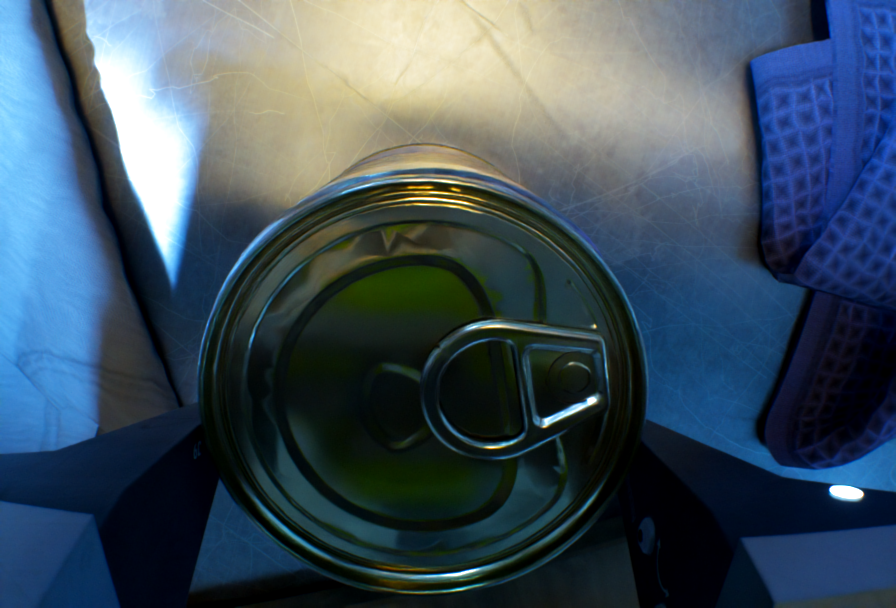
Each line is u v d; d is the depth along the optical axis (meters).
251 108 0.202
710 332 0.223
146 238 0.211
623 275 0.217
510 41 0.198
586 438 0.114
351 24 0.196
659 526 0.102
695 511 0.088
